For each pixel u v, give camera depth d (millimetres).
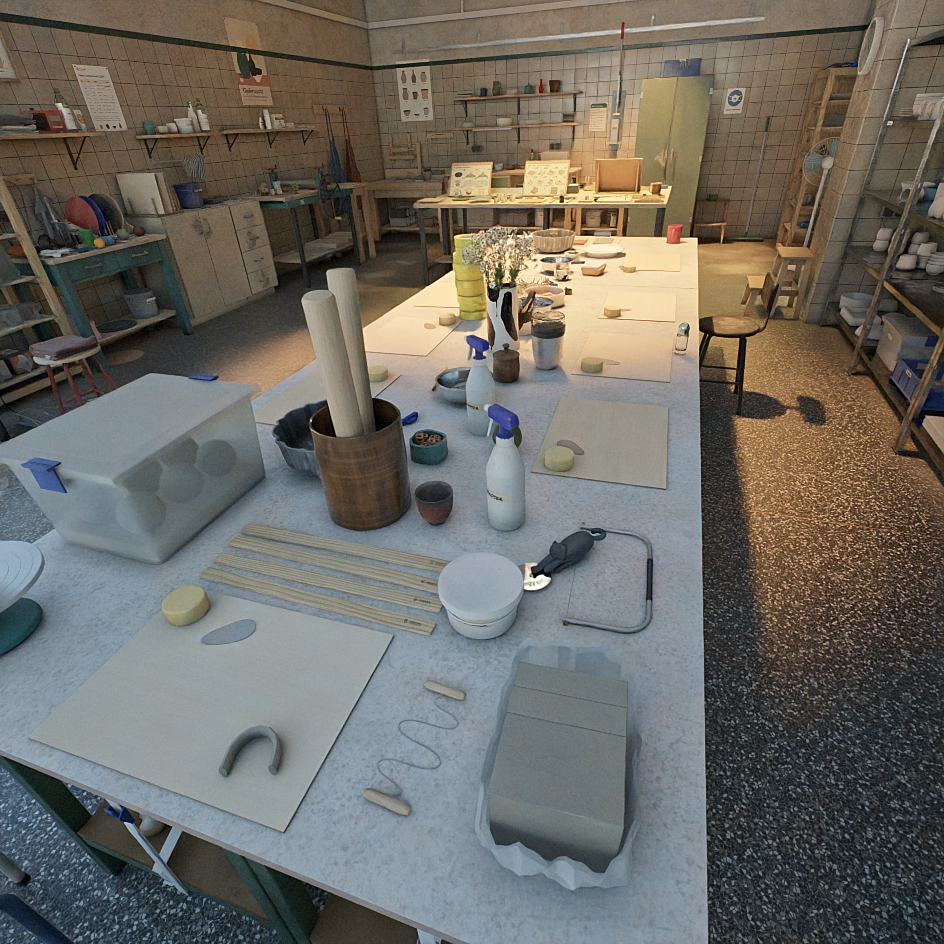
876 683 1605
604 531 982
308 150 6607
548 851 562
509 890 555
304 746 690
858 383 3343
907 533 2159
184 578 967
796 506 2334
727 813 1324
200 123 4995
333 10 6680
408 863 579
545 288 2372
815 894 1180
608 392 1551
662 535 1014
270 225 6172
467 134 7689
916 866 1216
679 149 6539
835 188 3984
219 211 4901
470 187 5629
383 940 972
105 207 4103
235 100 5455
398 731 706
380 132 8047
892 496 2367
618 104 6857
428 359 1827
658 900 543
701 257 6432
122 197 4496
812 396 3218
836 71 5093
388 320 2214
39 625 886
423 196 7697
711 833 1288
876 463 2590
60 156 4009
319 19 6463
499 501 1005
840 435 2823
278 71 5955
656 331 1973
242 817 623
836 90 5694
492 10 6836
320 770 667
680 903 540
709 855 1250
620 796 522
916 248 3547
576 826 520
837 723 1506
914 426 2509
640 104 6427
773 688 1605
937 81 3375
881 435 2807
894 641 1728
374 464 986
